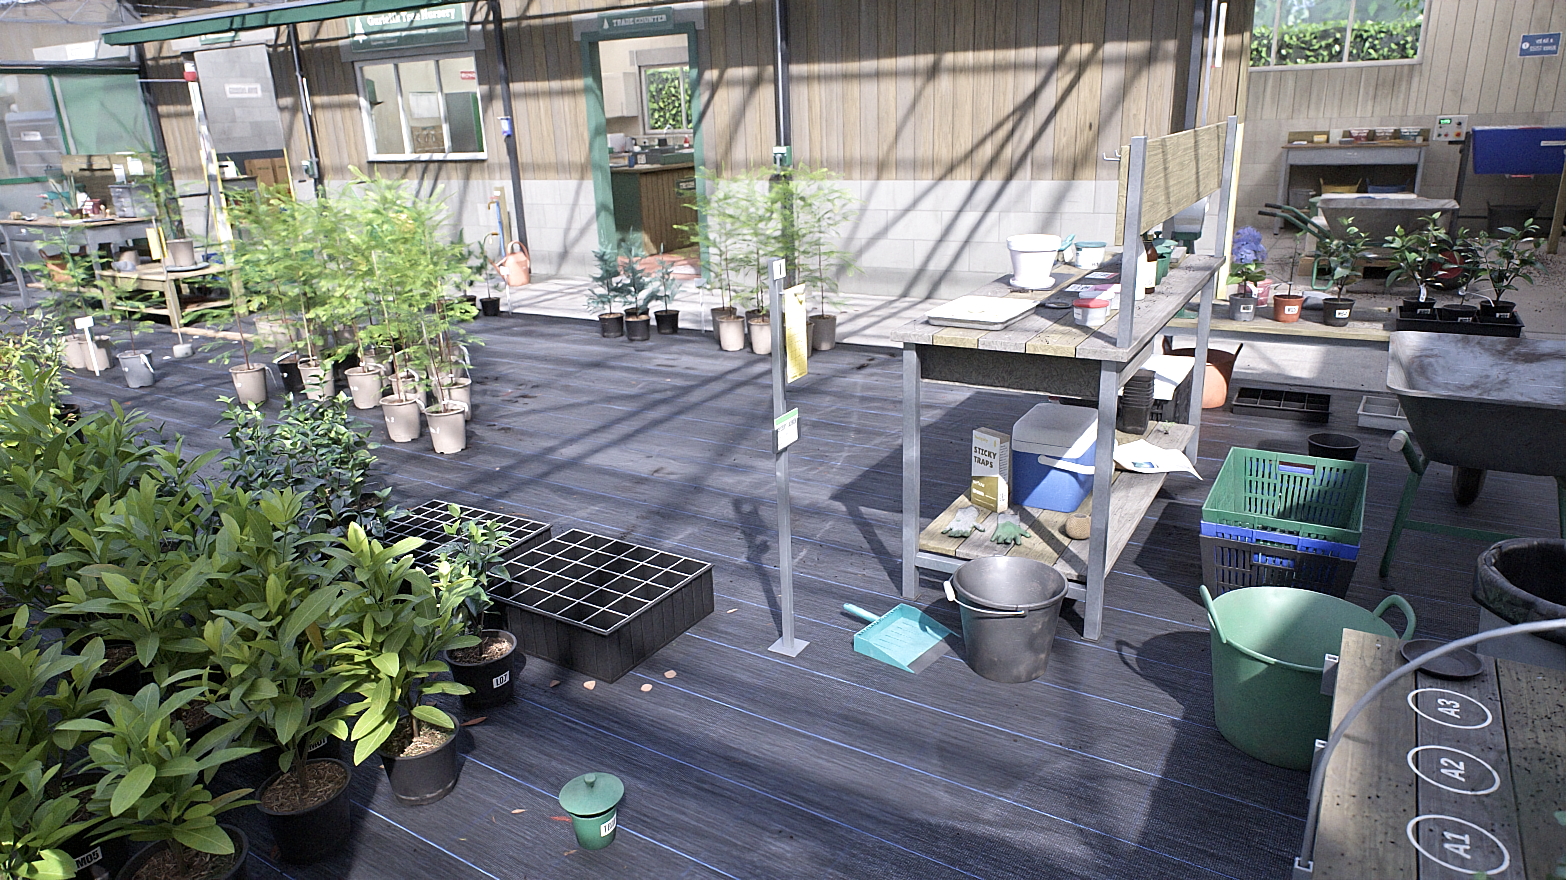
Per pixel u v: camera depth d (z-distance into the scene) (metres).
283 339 6.938
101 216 8.634
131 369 6.146
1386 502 3.717
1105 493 2.720
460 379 5.261
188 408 5.674
